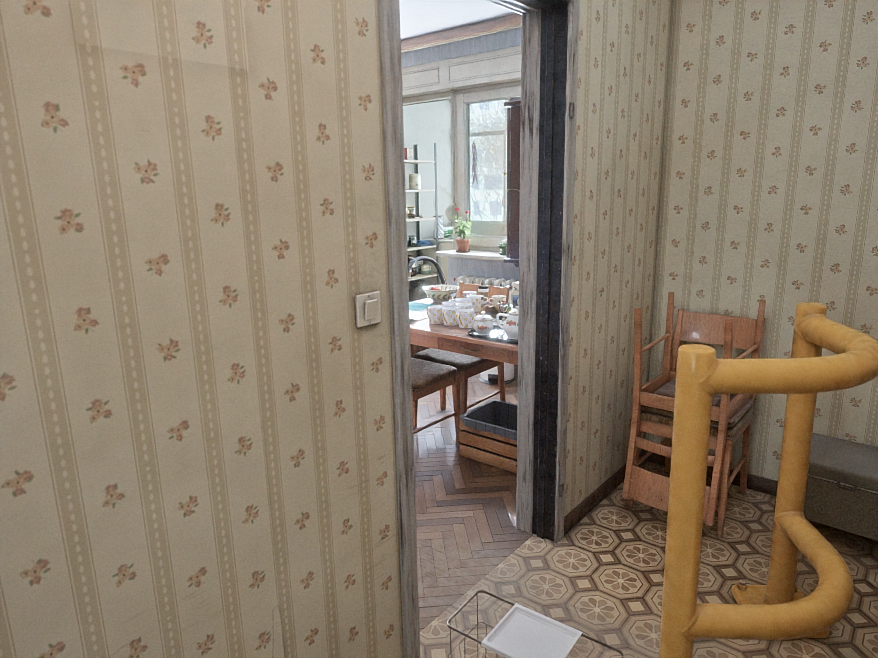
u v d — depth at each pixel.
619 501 2.793
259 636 1.365
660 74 2.715
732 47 2.597
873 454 2.376
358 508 1.561
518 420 2.478
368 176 1.438
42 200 0.927
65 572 1.024
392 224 1.502
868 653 1.869
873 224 2.397
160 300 1.089
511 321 2.738
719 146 2.702
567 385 2.366
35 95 0.903
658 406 2.533
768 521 2.604
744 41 2.564
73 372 0.993
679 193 2.850
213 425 1.205
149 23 1.014
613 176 2.477
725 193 2.722
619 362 2.783
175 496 1.162
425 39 4.667
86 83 0.953
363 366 1.508
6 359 0.918
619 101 2.429
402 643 1.782
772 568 1.999
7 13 0.864
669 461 3.026
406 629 1.767
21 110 0.892
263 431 1.300
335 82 1.327
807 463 1.888
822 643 1.913
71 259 0.969
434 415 3.893
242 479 1.275
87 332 1.002
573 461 2.537
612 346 2.697
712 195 2.758
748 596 2.089
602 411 2.705
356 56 1.363
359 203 1.427
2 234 0.893
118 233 1.019
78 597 1.046
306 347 1.361
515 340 2.738
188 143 1.092
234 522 1.273
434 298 3.676
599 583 2.222
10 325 0.916
